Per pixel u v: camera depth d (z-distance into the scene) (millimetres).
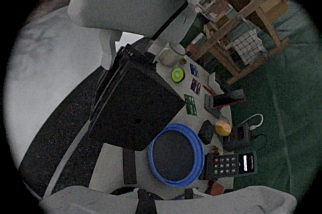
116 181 211
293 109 400
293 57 467
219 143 466
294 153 312
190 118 430
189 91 498
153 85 97
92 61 315
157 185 256
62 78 238
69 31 294
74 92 268
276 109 499
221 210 59
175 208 71
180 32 190
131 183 221
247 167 271
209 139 403
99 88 147
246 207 53
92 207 54
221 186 334
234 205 61
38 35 203
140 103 101
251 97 713
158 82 100
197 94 520
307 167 214
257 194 65
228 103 459
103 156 223
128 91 91
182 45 497
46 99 193
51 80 215
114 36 95
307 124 301
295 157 298
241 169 278
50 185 361
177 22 159
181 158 327
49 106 194
